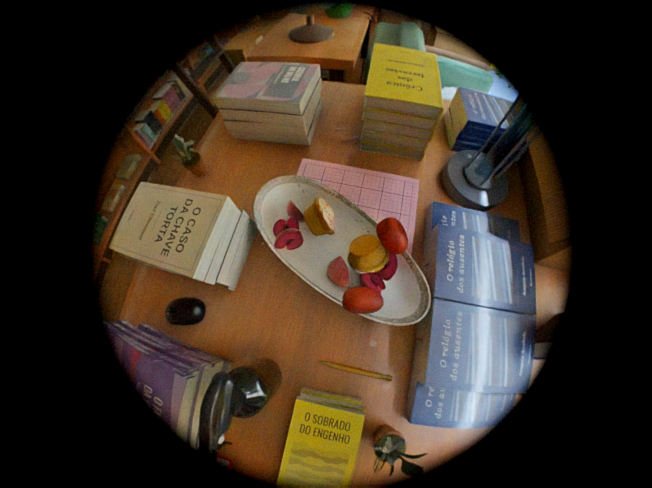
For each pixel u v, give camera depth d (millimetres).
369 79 416
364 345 389
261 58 704
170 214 333
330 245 448
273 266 445
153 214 335
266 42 737
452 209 441
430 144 546
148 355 271
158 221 330
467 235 385
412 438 330
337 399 346
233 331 403
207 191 516
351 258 396
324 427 293
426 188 499
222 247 355
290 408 355
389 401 355
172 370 260
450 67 1008
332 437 287
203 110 1767
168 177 1516
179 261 305
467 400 320
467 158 484
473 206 459
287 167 531
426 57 451
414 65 436
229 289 409
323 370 377
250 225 431
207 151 563
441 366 313
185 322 382
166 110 1507
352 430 290
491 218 432
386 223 368
